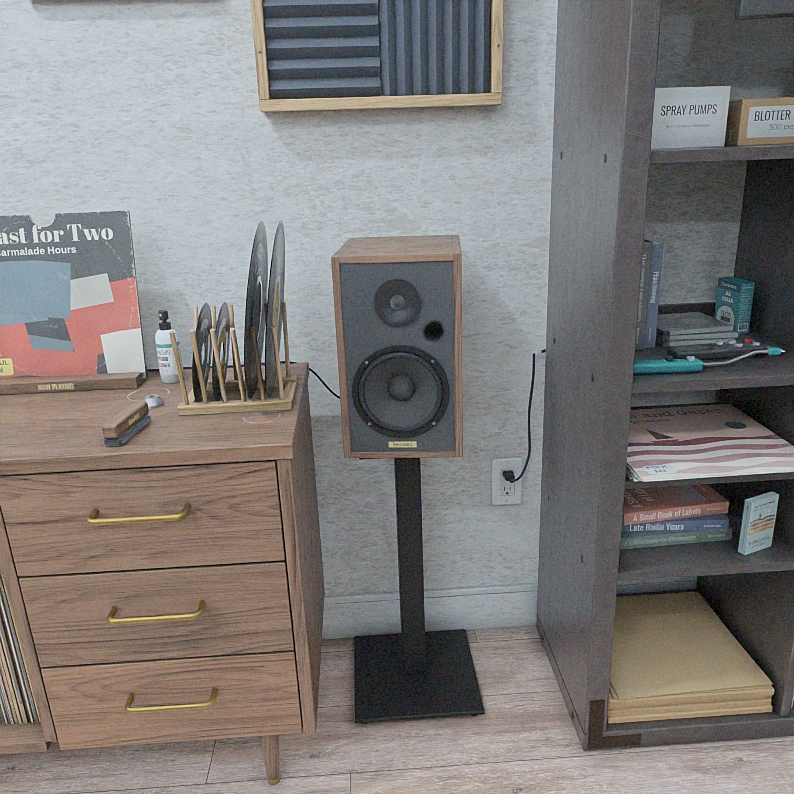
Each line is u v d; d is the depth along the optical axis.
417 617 1.553
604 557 1.266
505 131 1.410
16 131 1.362
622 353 1.142
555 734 1.458
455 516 1.686
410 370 1.266
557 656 1.571
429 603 1.745
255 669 1.218
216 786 1.370
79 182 1.398
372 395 1.280
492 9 1.298
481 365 1.567
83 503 1.099
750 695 1.411
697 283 1.533
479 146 1.417
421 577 1.520
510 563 1.737
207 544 1.134
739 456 1.261
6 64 1.324
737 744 1.418
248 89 1.360
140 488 1.096
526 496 1.679
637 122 1.028
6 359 1.374
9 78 1.332
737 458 1.253
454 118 1.397
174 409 1.243
